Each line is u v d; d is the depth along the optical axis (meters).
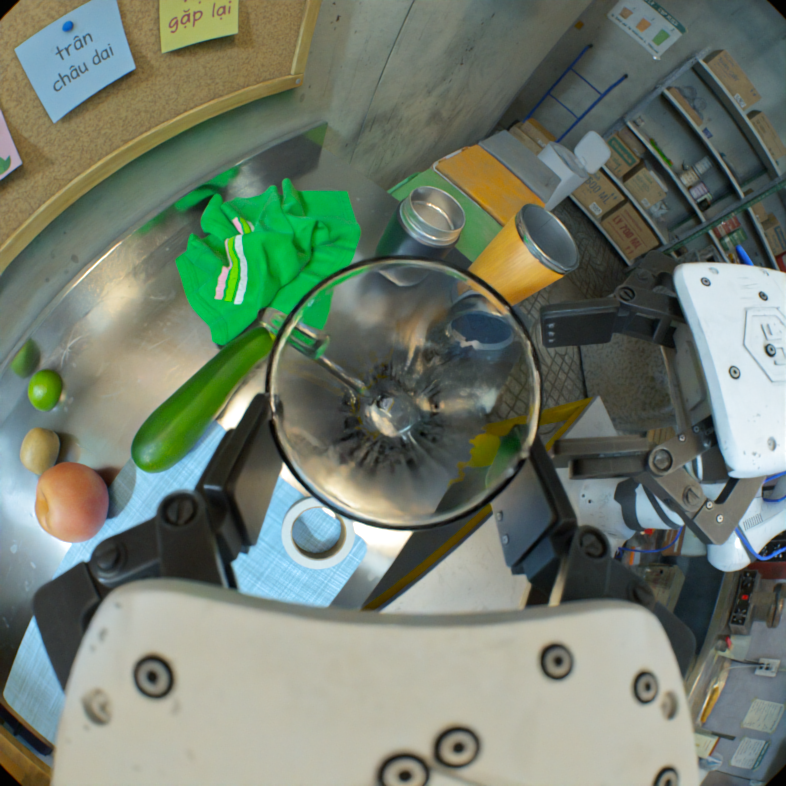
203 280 0.314
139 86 0.127
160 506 0.056
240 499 0.068
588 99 1.586
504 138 1.056
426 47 0.364
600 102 1.546
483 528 0.519
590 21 1.006
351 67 0.312
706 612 0.946
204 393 0.256
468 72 0.545
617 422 1.441
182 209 0.294
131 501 0.241
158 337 0.287
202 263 0.300
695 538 1.202
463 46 0.421
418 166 0.915
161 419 0.230
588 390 1.606
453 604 0.468
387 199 0.439
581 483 0.628
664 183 1.571
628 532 0.541
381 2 0.214
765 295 0.075
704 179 1.427
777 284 0.073
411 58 0.373
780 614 0.437
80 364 0.246
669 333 0.127
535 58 0.702
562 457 0.115
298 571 0.285
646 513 0.465
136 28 0.078
